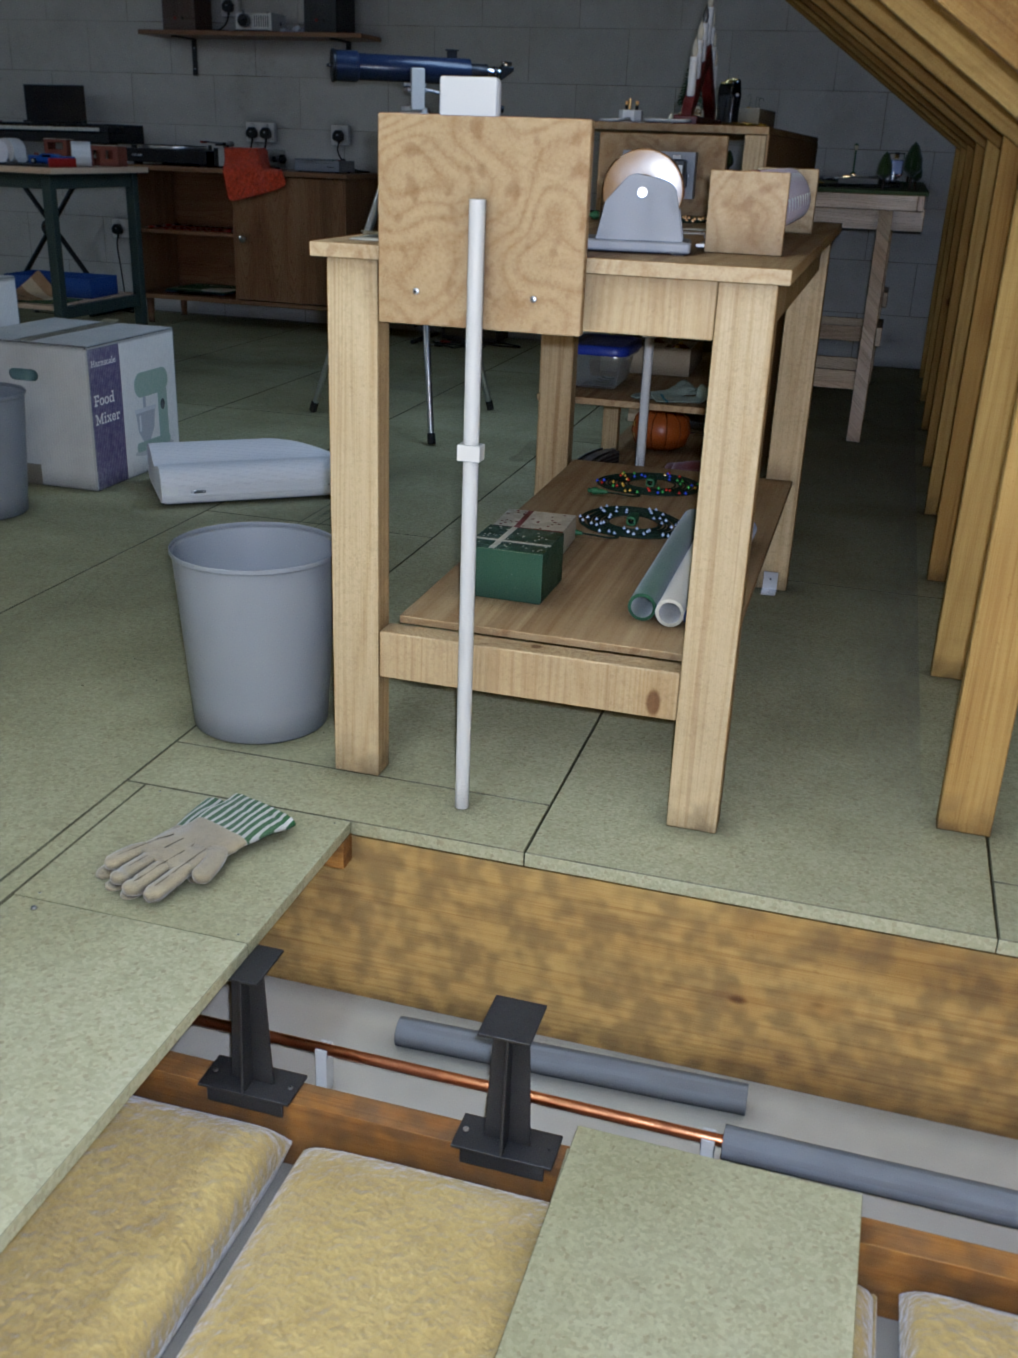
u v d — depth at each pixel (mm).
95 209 6596
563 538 1970
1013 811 1862
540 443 2798
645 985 1726
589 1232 1313
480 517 3223
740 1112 1658
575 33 5645
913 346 5715
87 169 4514
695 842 1746
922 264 5583
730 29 5466
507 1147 1463
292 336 6011
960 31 1960
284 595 1880
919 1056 1645
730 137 3229
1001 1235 1501
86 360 3194
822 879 1668
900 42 2507
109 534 2975
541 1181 1451
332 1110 1515
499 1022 1401
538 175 1482
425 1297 1293
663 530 2281
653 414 3636
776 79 5485
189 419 4195
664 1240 1307
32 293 4773
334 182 5747
